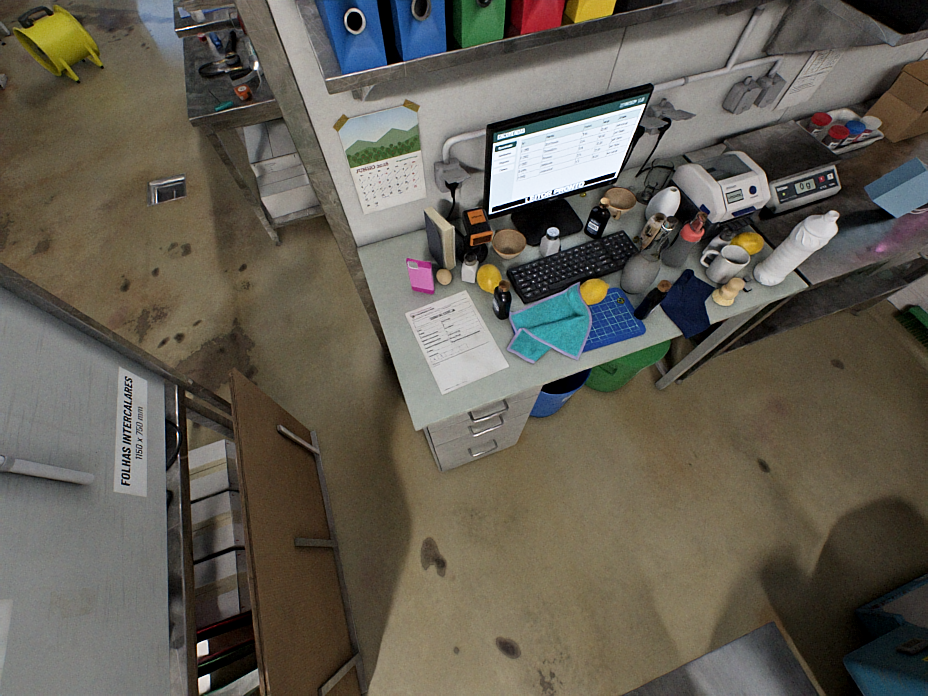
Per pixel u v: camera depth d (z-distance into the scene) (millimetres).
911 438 1863
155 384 1011
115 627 684
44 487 644
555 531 1719
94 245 2572
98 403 810
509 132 982
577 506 1763
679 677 1478
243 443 1176
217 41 1995
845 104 1600
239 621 1394
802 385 2000
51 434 687
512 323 1147
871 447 1849
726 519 1723
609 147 1143
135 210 2713
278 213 2390
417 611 1596
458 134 1104
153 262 2491
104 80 3486
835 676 1467
